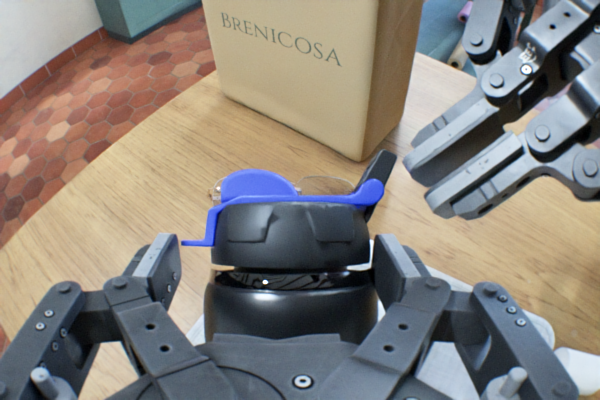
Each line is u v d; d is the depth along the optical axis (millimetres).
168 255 132
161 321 81
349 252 134
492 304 95
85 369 89
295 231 129
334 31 283
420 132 126
